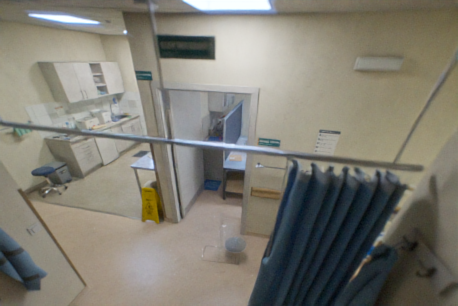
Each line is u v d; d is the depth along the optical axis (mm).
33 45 3928
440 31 1662
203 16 1907
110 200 4073
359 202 1121
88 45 4930
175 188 3241
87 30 4398
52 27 4183
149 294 2520
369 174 2406
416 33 1691
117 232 3363
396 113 2015
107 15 2326
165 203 3380
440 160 958
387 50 1778
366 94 1978
